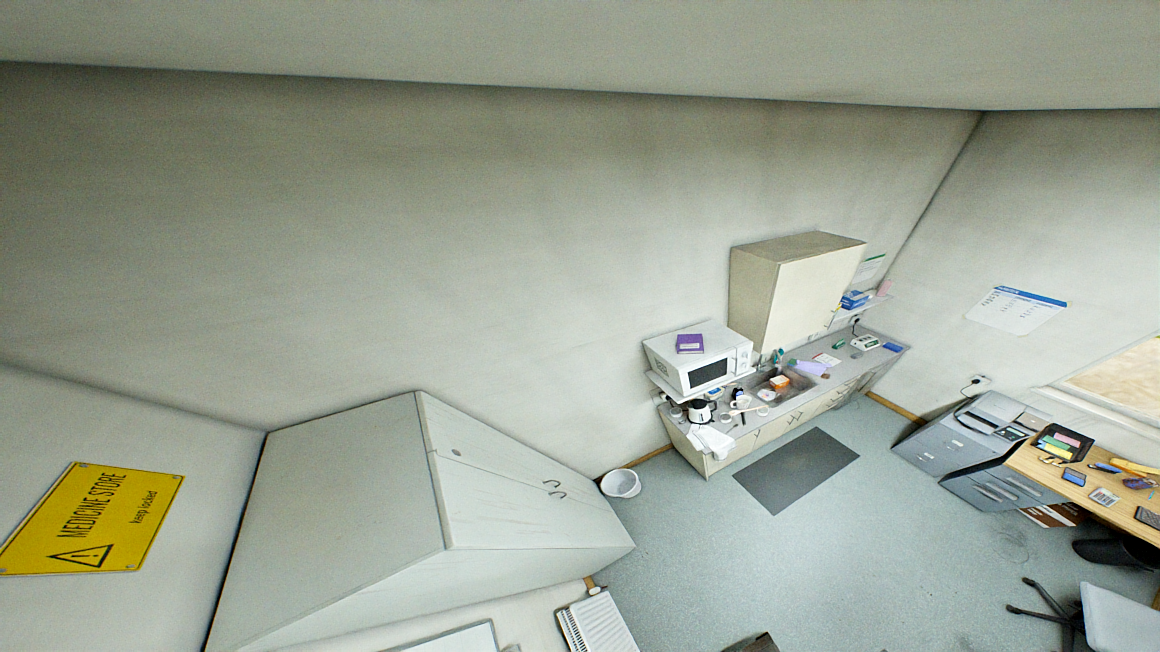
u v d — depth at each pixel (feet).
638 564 6.405
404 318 2.606
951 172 5.266
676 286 3.993
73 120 1.331
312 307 2.234
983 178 5.018
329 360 2.554
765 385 7.530
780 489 7.722
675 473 8.072
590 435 5.815
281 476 2.347
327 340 2.438
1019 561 6.494
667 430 7.444
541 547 2.986
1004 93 2.090
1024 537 6.873
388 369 2.866
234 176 1.646
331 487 2.279
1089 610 4.768
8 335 1.657
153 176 1.525
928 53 0.932
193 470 2.097
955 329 6.868
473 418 3.787
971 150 4.920
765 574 6.278
